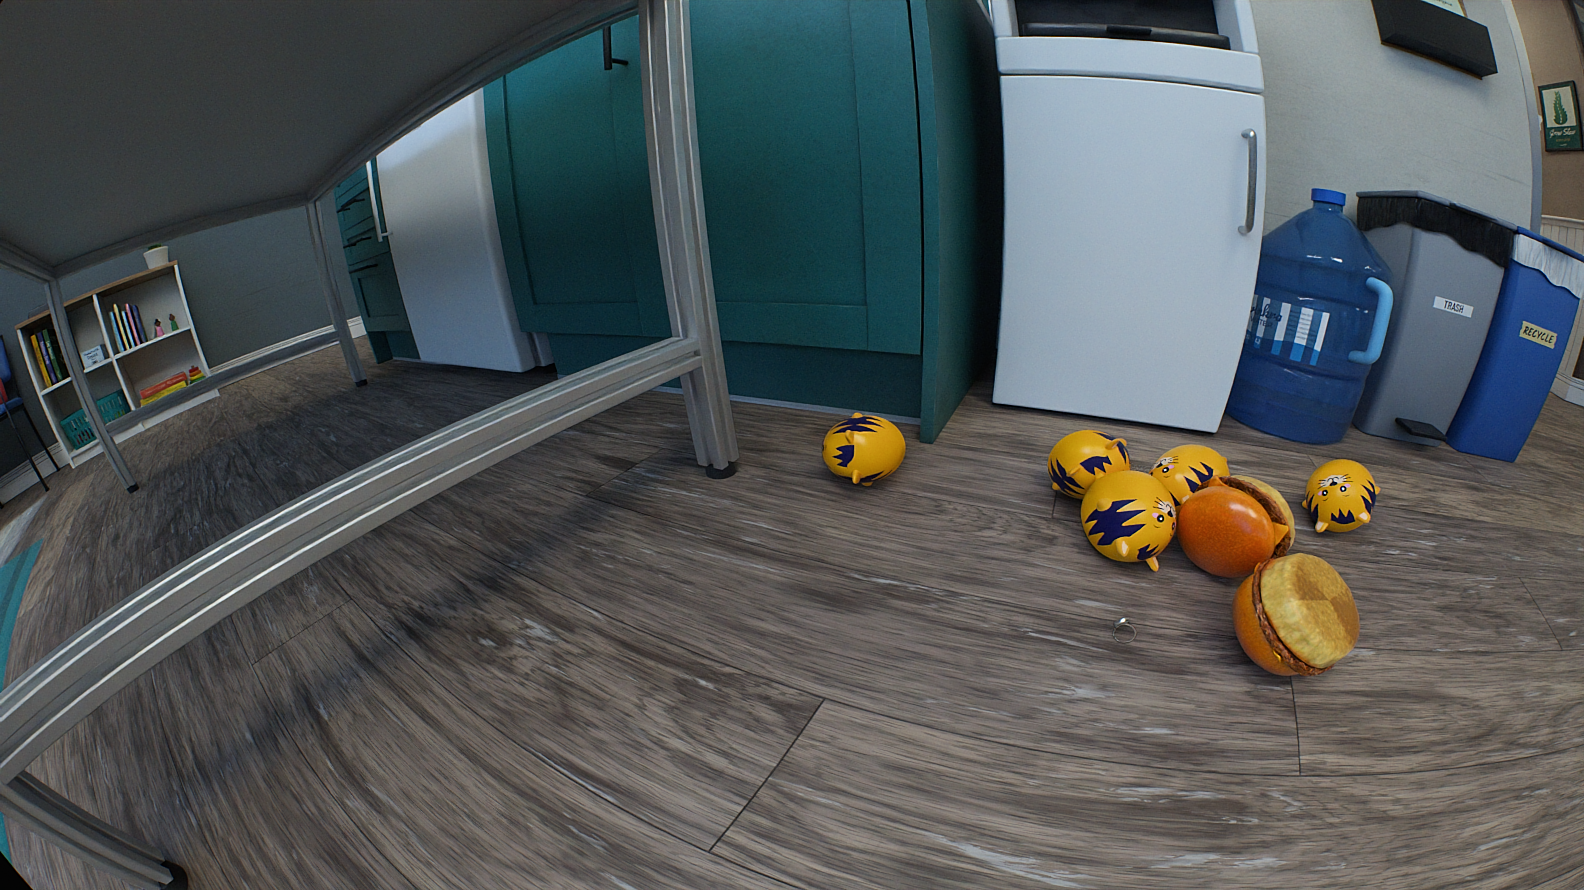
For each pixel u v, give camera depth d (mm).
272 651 314
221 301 1486
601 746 288
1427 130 423
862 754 285
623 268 798
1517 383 402
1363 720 204
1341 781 165
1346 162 585
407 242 1029
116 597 294
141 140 203
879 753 285
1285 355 611
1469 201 440
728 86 562
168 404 688
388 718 278
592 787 253
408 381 1220
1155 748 251
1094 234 618
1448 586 287
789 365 829
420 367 1363
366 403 1062
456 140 786
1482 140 336
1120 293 643
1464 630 227
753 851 213
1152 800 211
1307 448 621
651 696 336
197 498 593
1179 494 465
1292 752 207
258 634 329
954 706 318
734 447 650
